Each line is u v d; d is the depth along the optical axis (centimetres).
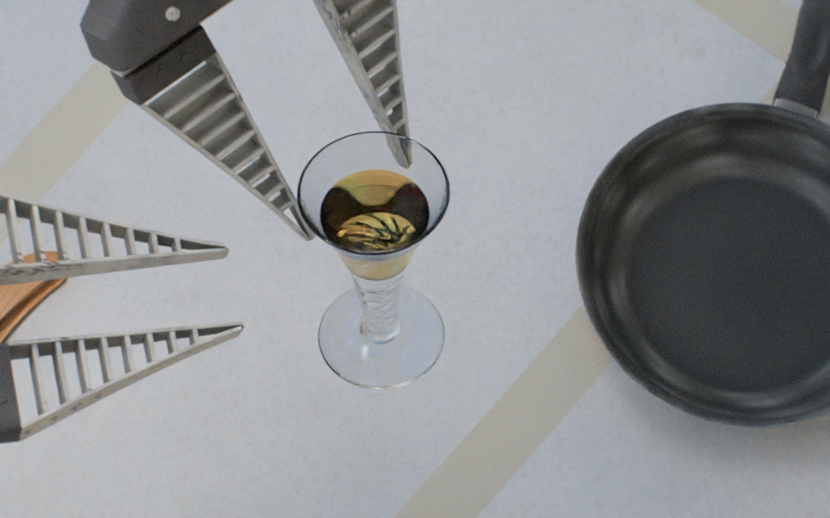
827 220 125.6
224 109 85.9
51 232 125.8
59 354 86.5
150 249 90.6
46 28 131.0
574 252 125.3
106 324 123.6
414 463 120.5
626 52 130.3
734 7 131.5
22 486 119.9
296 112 128.8
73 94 129.3
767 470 120.3
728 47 130.5
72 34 130.9
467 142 128.0
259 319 123.8
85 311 123.9
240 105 85.1
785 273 124.3
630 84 129.5
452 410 121.7
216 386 122.2
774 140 125.8
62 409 85.6
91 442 120.9
